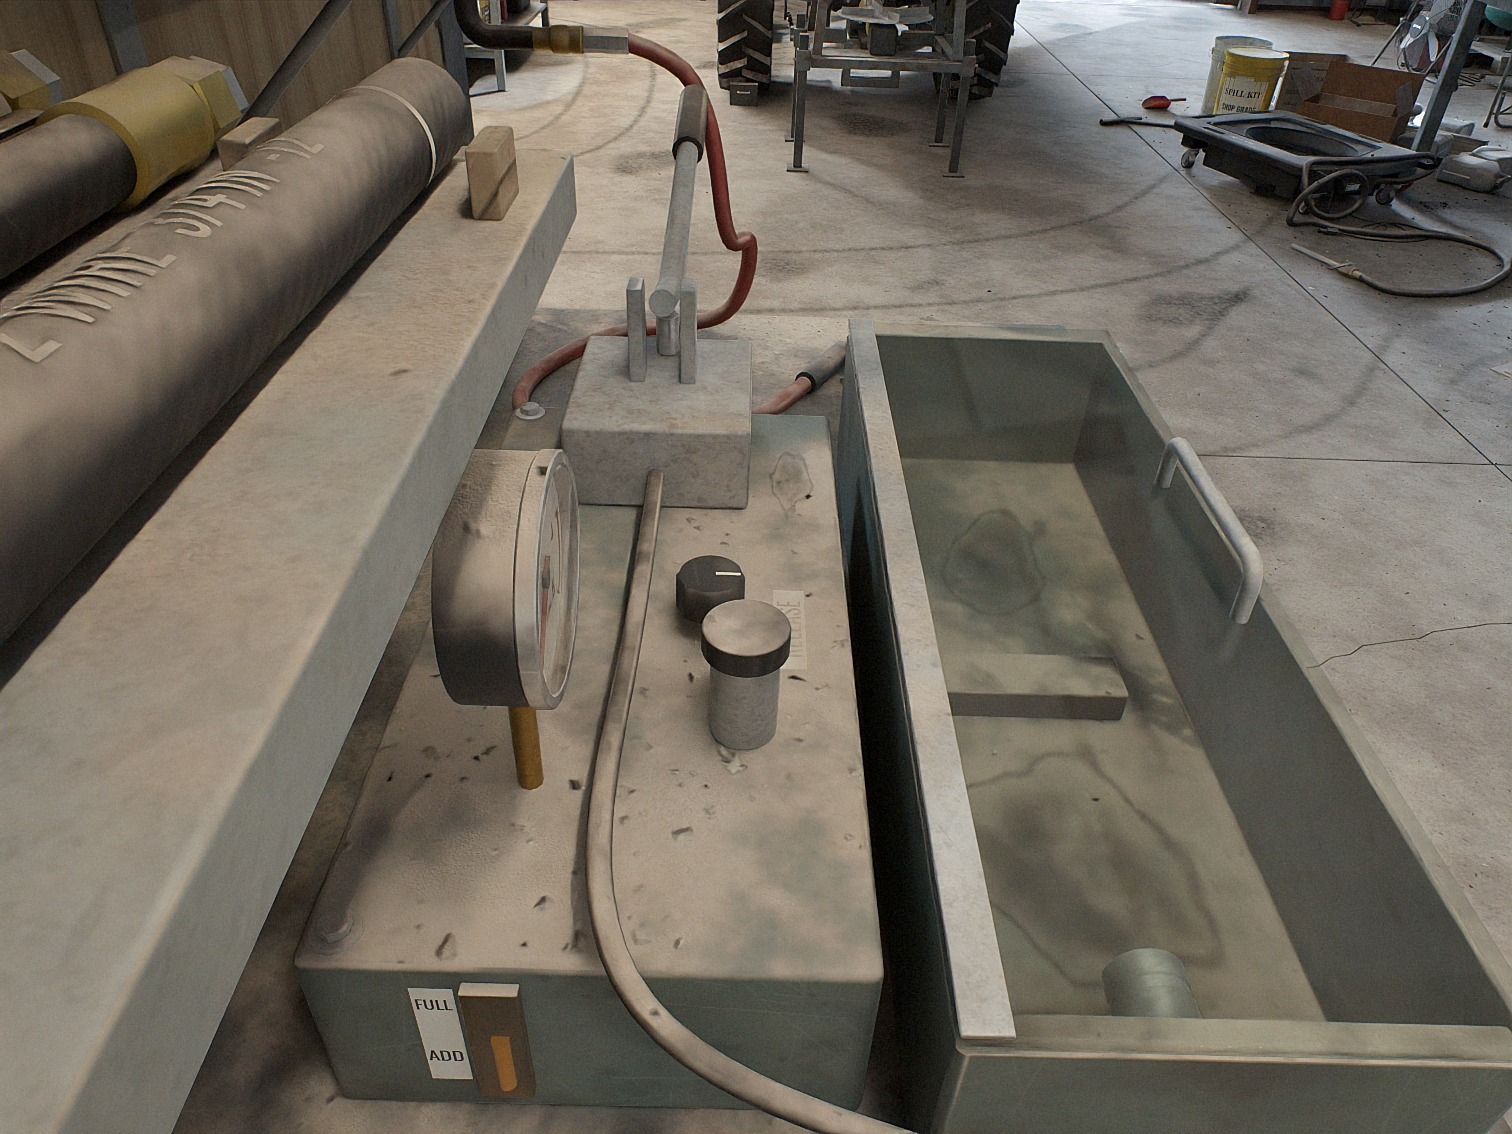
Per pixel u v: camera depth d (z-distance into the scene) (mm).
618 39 980
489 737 529
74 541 138
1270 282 3897
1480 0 4308
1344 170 4266
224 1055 507
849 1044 458
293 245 200
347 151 234
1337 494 2703
